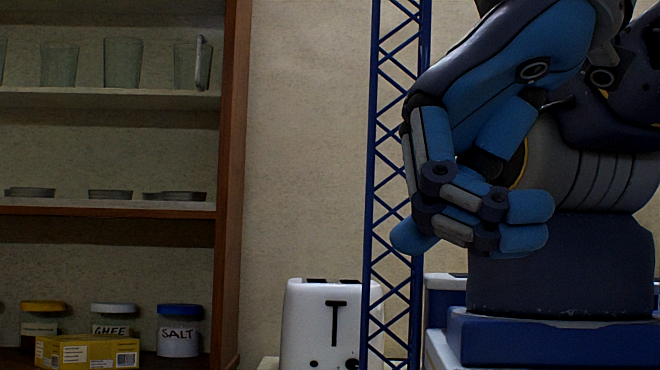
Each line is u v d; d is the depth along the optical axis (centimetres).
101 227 207.2
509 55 40.8
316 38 211.0
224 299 178.8
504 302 79.1
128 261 206.7
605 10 42.6
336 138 209.8
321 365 171.5
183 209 178.1
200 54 176.9
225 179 178.1
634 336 75.9
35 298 206.4
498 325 76.3
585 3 42.1
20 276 206.7
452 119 41.1
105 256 206.8
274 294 208.0
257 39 211.0
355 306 172.6
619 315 77.8
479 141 43.1
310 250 208.5
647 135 74.5
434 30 211.0
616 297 77.8
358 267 208.3
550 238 78.7
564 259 77.9
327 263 208.4
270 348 207.4
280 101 210.3
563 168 78.2
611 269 78.7
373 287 174.8
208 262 206.7
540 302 77.6
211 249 206.8
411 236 42.3
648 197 82.5
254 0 211.5
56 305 196.9
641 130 73.9
